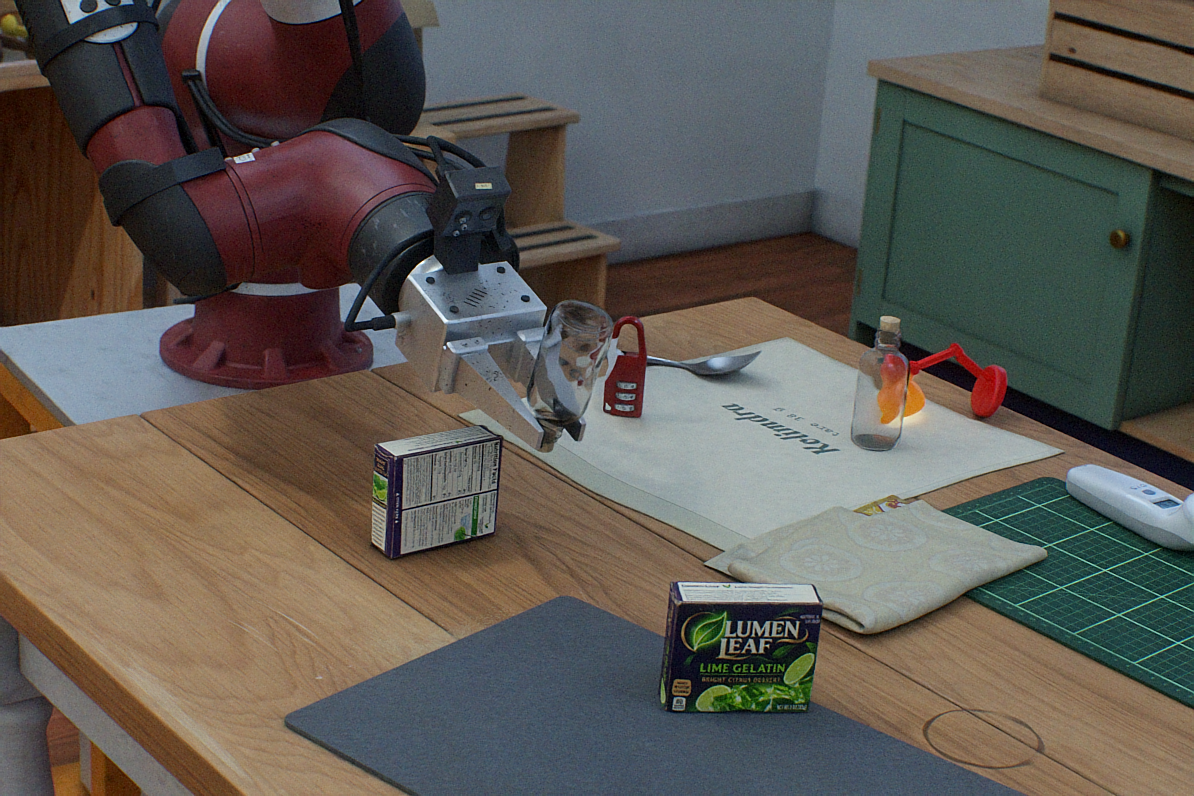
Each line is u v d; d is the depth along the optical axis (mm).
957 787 1249
